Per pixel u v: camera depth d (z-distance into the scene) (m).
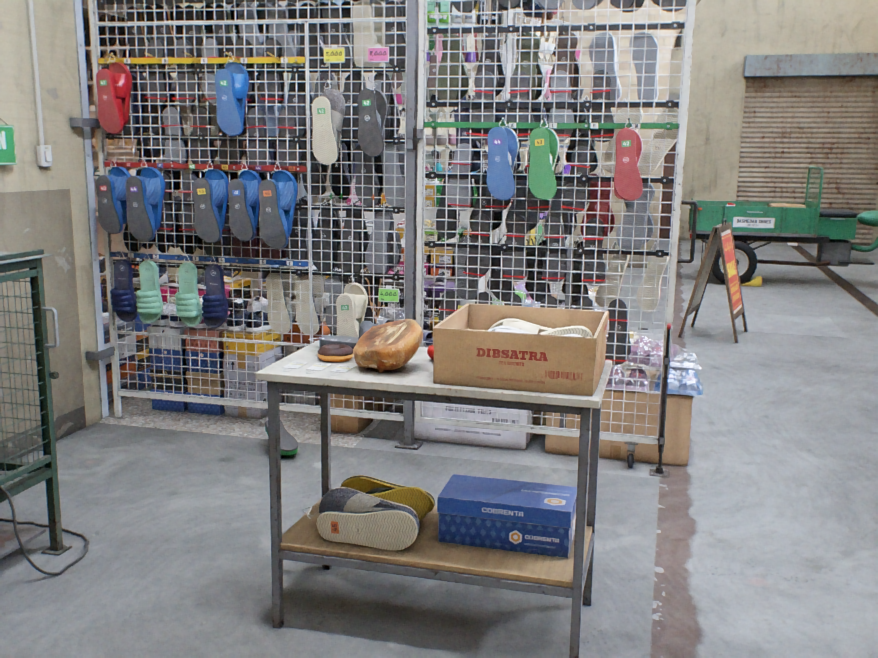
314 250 4.126
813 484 3.794
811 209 9.173
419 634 2.570
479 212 4.025
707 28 13.822
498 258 4.040
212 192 4.043
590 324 2.593
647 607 2.744
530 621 2.650
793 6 13.476
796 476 3.884
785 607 2.762
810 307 8.193
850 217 9.342
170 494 3.573
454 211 4.052
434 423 4.132
